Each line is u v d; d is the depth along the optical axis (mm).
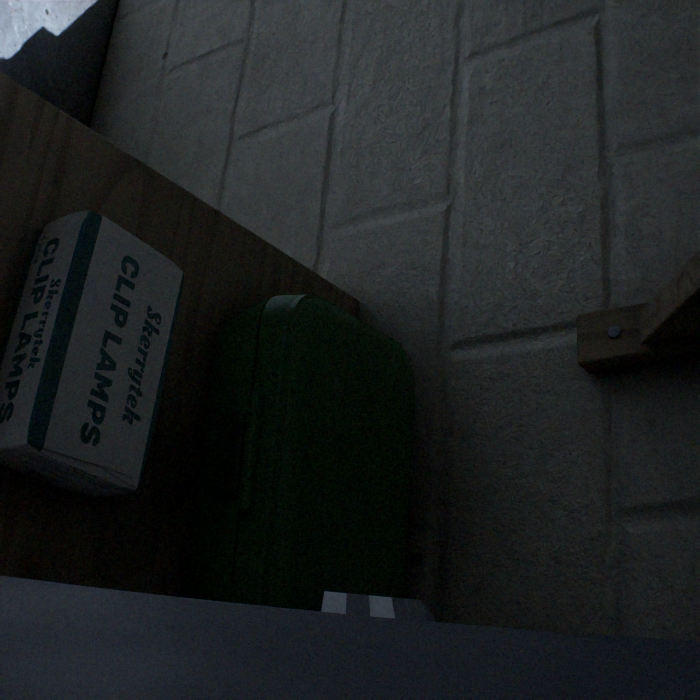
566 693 57
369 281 758
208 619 65
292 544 531
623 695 57
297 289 691
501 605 601
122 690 52
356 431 596
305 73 894
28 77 1039
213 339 613
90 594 67
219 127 944
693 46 653
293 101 890
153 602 67
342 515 572
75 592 67
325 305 592
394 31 841
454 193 737
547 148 699
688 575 538
